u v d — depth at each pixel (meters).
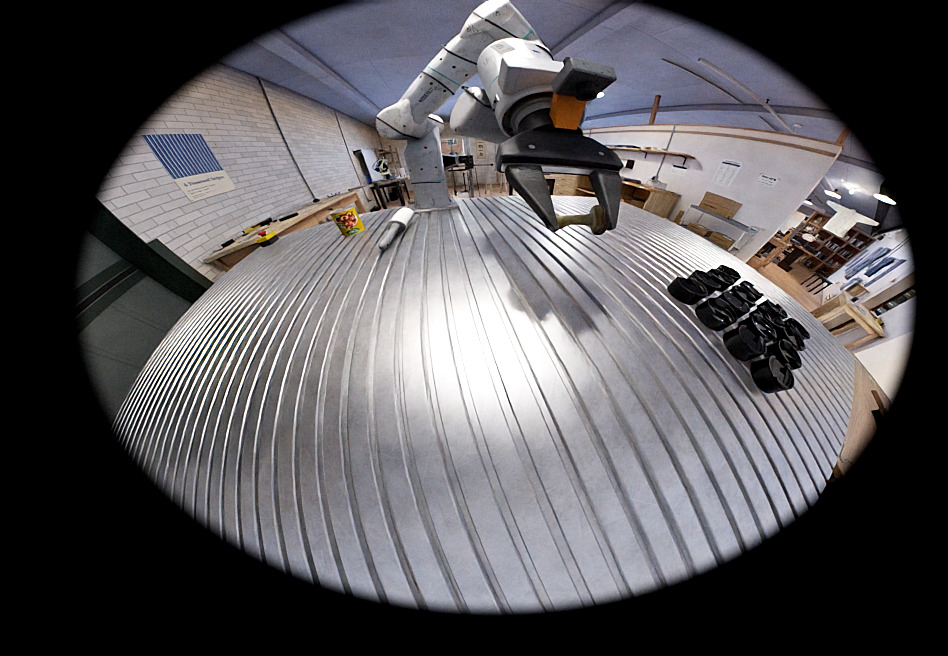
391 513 0.064
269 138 0.697
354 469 0.089
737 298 0.221
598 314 0.235
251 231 0.795
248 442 0.076
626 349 0.192
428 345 0.214
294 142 1.010
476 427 0.142
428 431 0.129
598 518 0.057
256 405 0.114
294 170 1.180
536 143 0.117
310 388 0.147
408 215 0.452
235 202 0.664
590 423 0.137
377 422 0.130
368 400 0.149
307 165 1.351
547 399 0.155
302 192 1.400
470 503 0.076
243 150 0.532
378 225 0.521
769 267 2.032
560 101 0.080
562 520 0.059
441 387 0.165
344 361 0.179
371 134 2.964
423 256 0.354
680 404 0.131
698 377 0.156
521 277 0.294
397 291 0.272
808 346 0.134
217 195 0.505
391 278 0.298
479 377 0.174
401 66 0.708
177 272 0.365
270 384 0.142
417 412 0.143
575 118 0.096
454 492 0.087
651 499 0.061
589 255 0.350
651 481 0.080
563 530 0.051
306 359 0.175
